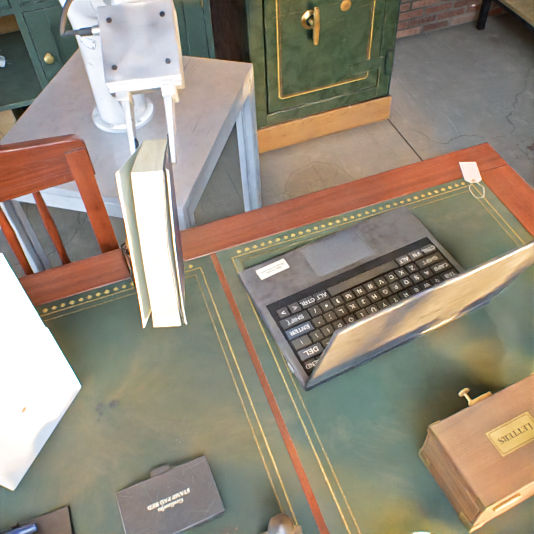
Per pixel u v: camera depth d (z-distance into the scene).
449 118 2.419
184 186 1.072
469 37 2.816
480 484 0.631
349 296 0.881
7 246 2.042
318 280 0.904
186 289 0.922
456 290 0.676
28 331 0.674
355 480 0.723
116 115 1.165
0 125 2.034
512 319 0.866
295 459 0.742
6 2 1.654
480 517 0.642
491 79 2.587
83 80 1.306
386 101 2.357
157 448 0.758
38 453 0.759
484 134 2.345
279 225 1.004
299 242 0.978
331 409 0.784
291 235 0.988
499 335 0.849
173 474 0.719
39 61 1.804
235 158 2.302
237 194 2.171
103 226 1.042
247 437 0.763
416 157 2.270
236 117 1.278
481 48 2.750
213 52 1.991
